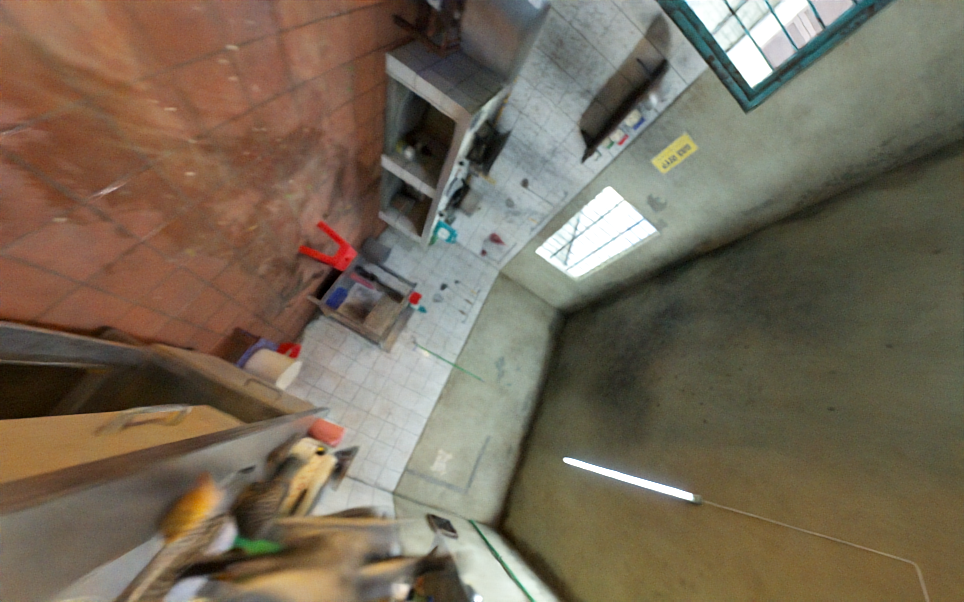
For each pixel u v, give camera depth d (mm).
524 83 1653
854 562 782
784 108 1237
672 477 1500
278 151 1041
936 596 626
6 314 518
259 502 635
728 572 1050
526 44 1370
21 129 417
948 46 860
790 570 900
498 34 1108
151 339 925
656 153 1705
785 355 1305
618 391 2289
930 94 974
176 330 1020
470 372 3049
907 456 799
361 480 2232
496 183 2465
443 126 2140
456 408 2846
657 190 1919
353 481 2151
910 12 841
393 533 162
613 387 2370
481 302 3400
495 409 3046
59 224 534
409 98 1636
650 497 1545
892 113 1072
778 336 1380
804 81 1125
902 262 1044
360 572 128
